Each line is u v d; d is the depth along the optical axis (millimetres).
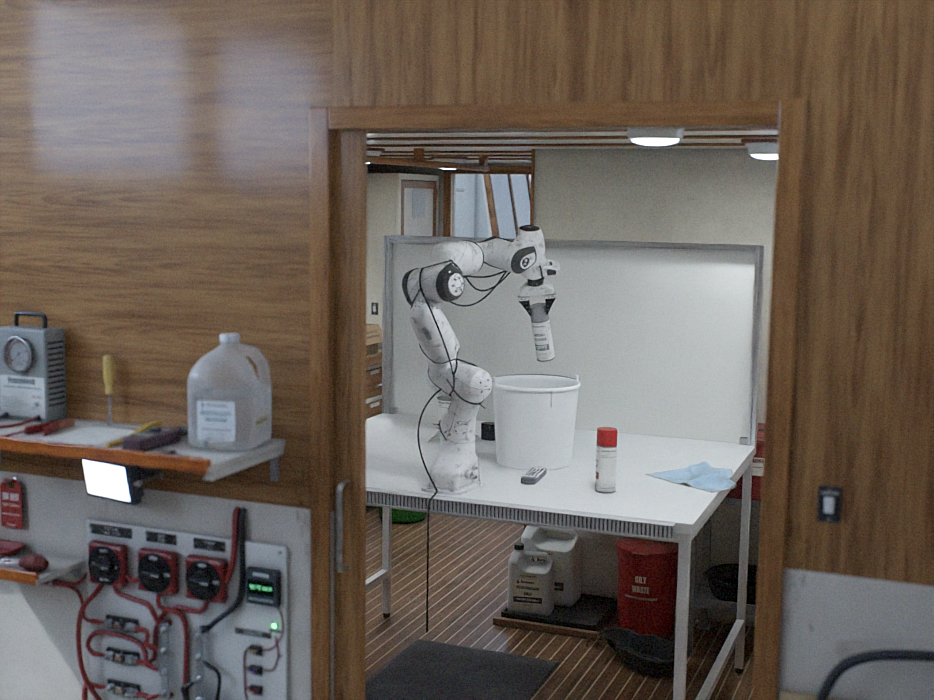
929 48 2181
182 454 2600
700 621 5083
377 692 4375
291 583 2824
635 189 5092
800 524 2363
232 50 2724
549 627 4999
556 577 5200
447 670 4588
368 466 4069
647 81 2379
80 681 3100
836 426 2317
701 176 4982
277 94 2693
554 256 4736
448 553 6105
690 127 2405
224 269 2797
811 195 2286
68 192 2941
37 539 3101
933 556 2276
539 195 5255
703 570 5053
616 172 5115
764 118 2291
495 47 2489
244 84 2722
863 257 2264
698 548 5164
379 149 5337
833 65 2246
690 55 2342
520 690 4409
